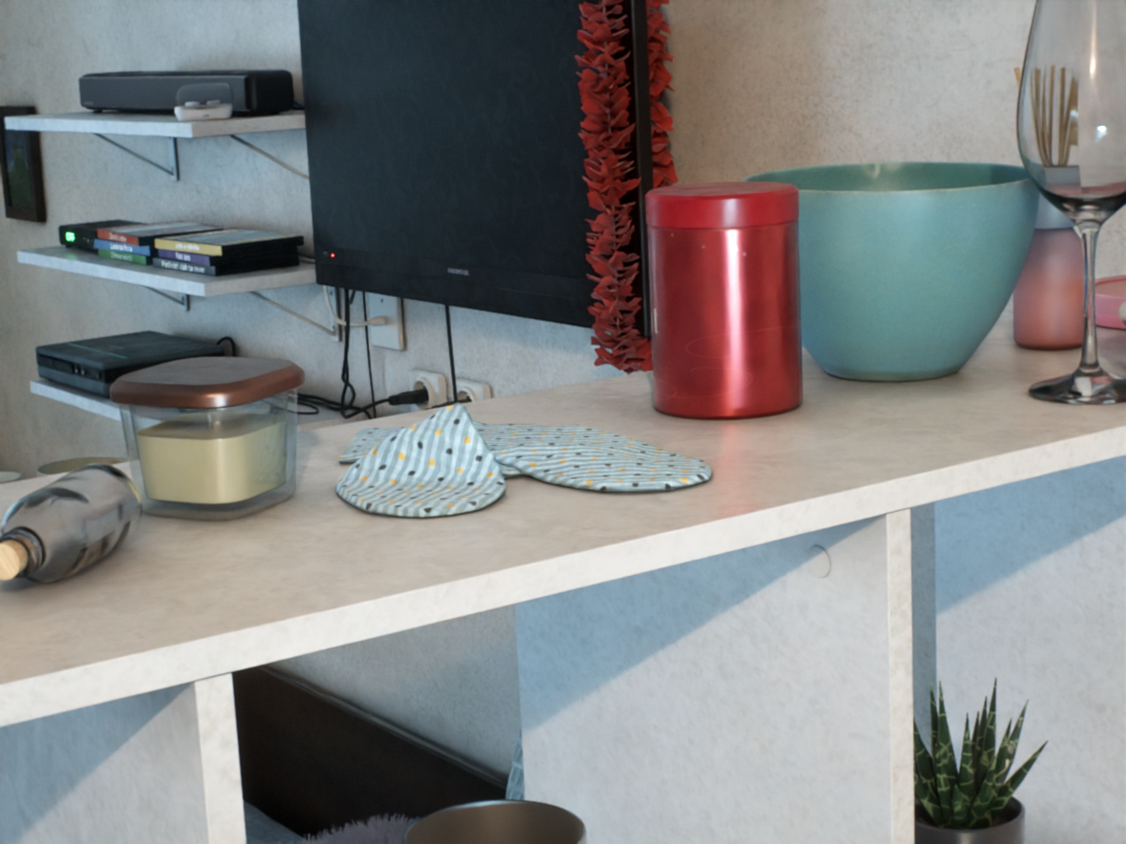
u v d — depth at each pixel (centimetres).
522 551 91.0
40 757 96.6
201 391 97.0
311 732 323.2
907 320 122.2
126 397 98.8
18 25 387.9
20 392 416.0
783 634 109.1
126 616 83.8
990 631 148.4
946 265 120.5
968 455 105.5
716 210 114.7
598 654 123.5
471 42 242.6
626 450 106.5
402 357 290.3
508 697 281.1
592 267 229.8
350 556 91.6
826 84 212.3
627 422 118.0
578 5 224.5
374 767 307.8
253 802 345.0
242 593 86.4
